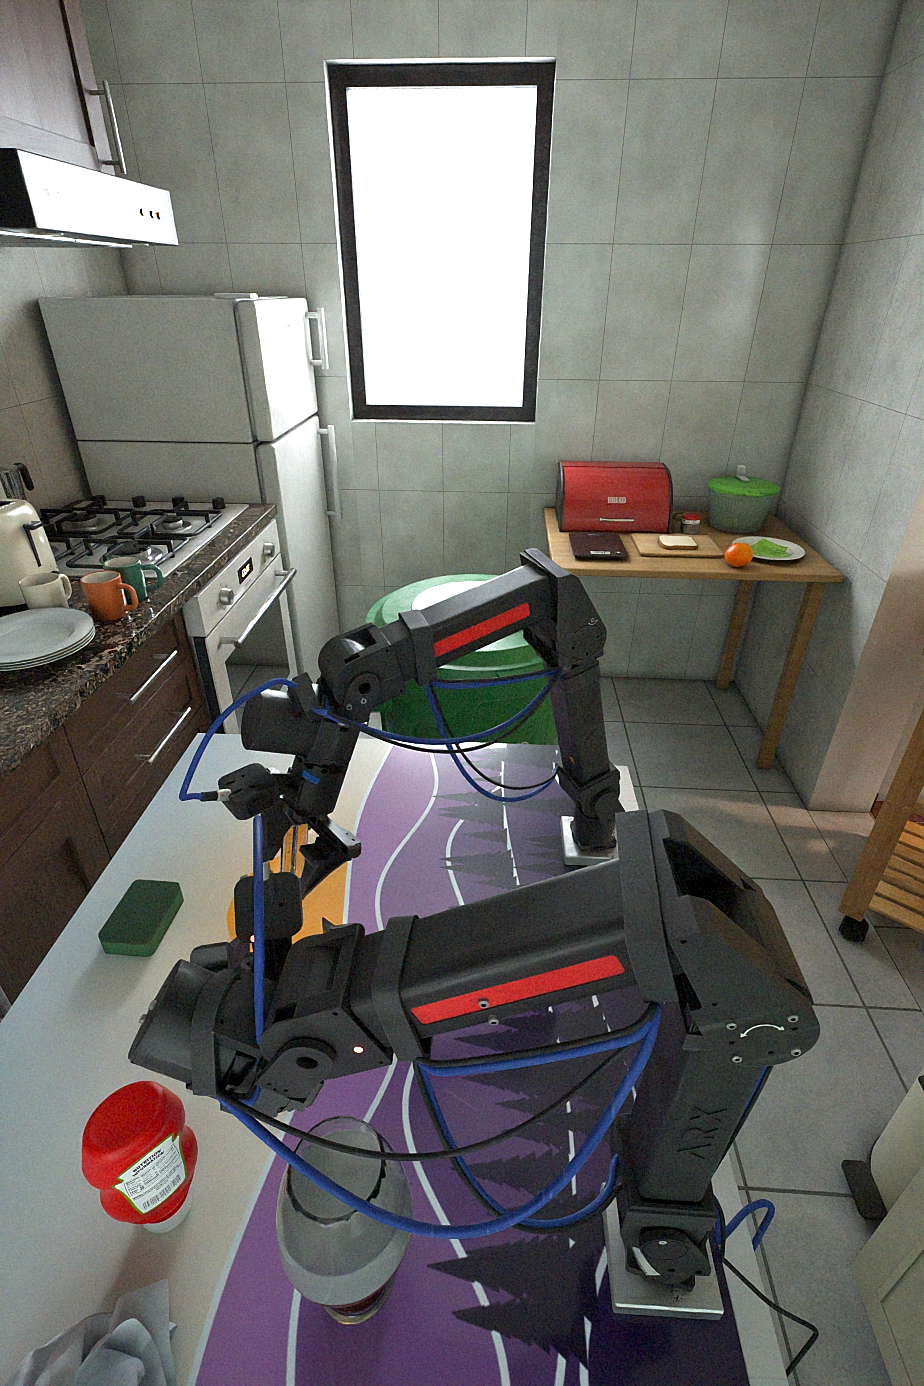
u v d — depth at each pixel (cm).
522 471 252.8
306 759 67.3
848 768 211.8
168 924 86.2
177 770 114.6
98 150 157.2
